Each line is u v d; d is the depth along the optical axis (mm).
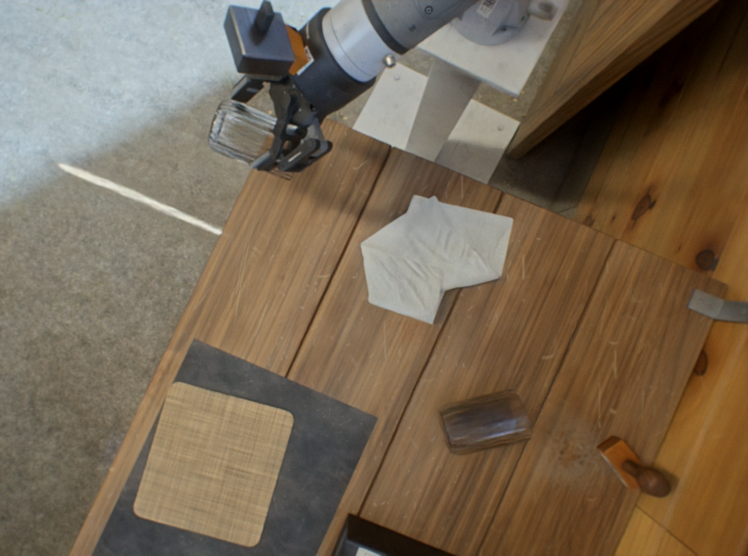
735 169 614
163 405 530
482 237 533
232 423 527
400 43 297
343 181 539
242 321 534
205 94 1311
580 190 1120
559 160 1292
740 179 596
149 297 1288
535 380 527
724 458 446
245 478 524
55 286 1292
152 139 1307
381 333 531
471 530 521
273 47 289
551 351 528
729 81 717
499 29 591
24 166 1307
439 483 523
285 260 536
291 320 533
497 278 522
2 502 1268
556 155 1293
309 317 533
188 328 534
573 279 532
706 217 628
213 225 1295
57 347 1285
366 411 528
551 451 524
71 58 1319
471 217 534
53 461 1272
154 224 1297
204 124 1307
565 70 1071
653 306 529
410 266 521
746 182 583
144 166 1304
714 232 600
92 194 1302
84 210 1300
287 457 526
